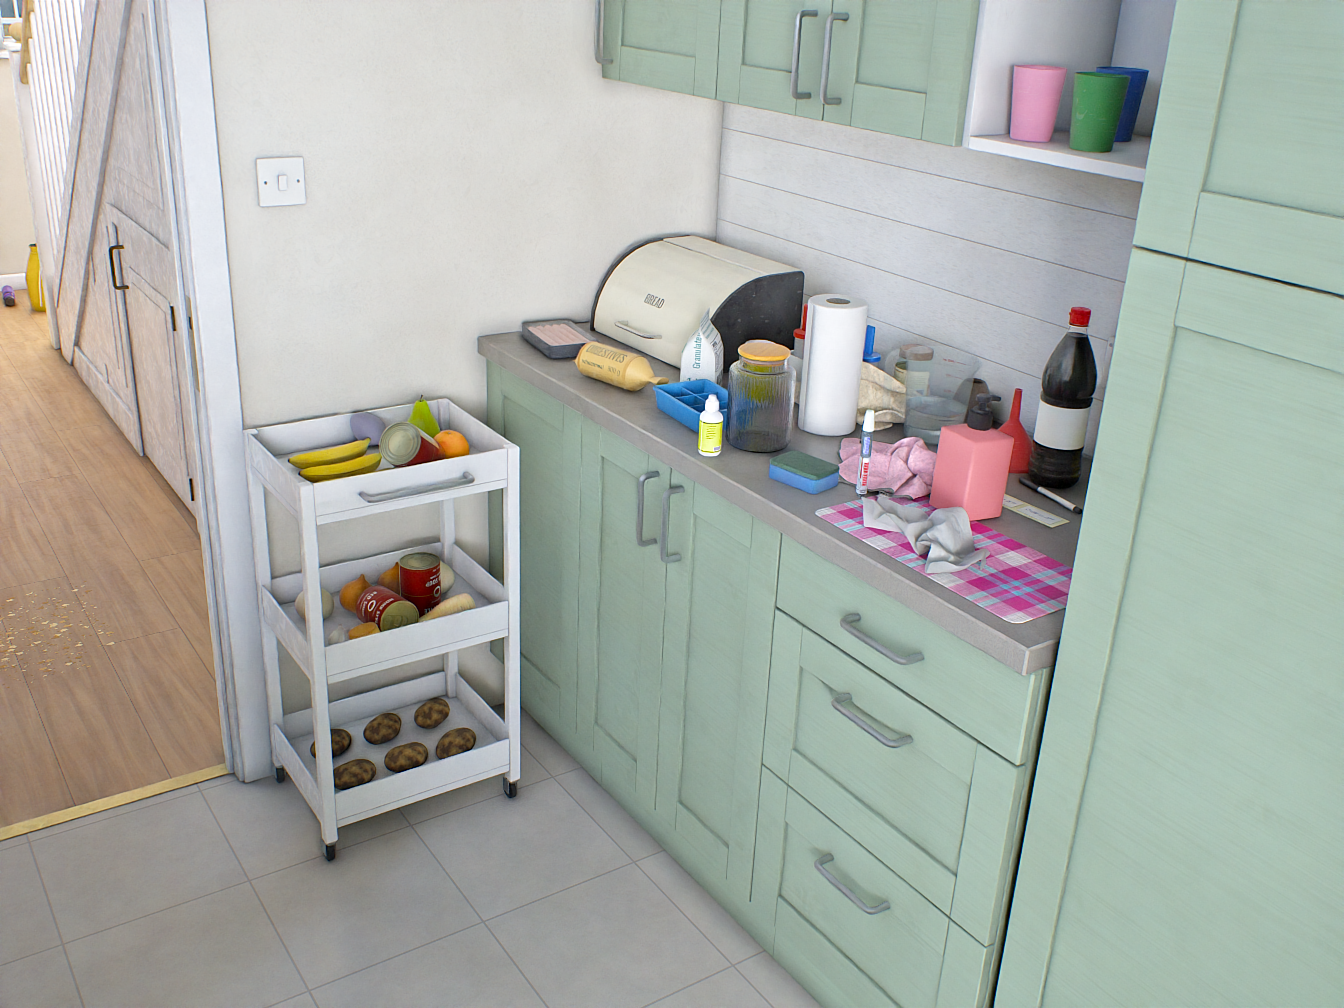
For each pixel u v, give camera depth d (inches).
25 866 97.50
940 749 69.16
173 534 151.74
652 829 103.55
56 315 213.23
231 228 92.23
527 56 100.31
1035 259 86.75
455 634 98.10
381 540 107.89
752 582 80.97
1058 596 66.67
